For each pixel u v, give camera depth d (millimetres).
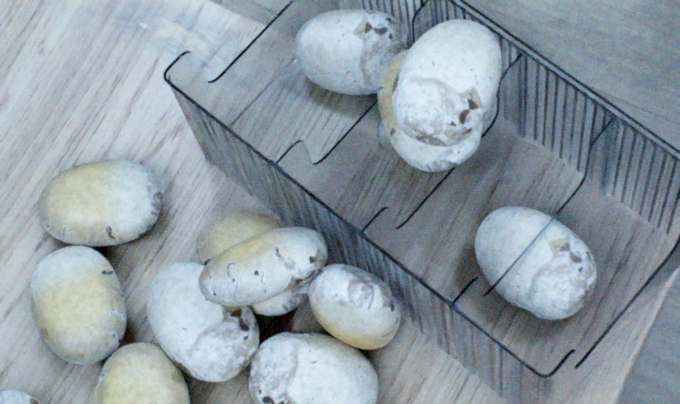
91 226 972
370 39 979
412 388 939
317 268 897
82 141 1036
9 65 1067
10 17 1083
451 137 866
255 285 882
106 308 947
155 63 1054
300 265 886
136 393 918
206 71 1046
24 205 1022
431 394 937
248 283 881
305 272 890
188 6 1069
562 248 906
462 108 861
